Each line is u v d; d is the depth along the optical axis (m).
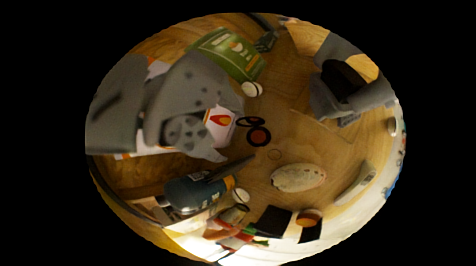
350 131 0.090
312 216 0.087
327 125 0.116
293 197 0.156
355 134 0.084
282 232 0.074
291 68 0.145
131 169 0.148
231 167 0.137
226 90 0.059
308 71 0.125
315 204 0.121
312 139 0.145
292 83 0.154
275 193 0.181
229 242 0.119
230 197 0.260
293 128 0.165
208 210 0.248
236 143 0.237
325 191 0.118
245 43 0.083
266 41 0.110
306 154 0.151
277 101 0.178
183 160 0.377
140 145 0.067
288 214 0.139
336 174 0.112
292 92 0.158
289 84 0.158
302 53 0.103
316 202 0.122
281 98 0.172
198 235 0.645
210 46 0.062
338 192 0.097
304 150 0.154
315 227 0.062
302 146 0.156
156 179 0.260
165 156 0.288
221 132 0.174
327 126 0.116
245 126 0.205
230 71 0.145
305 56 0.109
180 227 0.115
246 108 0.219
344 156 0.106
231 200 0.259
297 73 0.141
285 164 0.173
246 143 0.221
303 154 0.155
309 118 0.140
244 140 0.224
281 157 0.178
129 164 0.142
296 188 0.132
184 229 0.136
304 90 0.130
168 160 0.305
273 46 0.146
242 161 0.159
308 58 0.108
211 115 0.132
